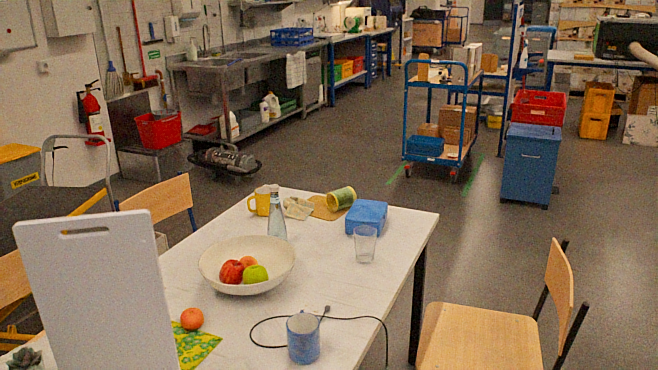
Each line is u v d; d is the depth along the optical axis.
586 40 6.589
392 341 2.269
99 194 2.401
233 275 1.381
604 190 3.852
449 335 1.636
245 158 4.017
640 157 4.569
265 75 5.193
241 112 5.312
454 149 4.193
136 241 0.912
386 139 5.221
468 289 2.643
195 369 1.126
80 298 0.933
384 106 6.625
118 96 4.147
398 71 9.262
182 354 1.172
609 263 2.844
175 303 1.367
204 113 5.268
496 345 1.583
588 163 4.437
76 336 0.963
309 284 1.446
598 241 3.092
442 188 3.954
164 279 1.481
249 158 4.035
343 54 7.922
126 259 0.921
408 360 2.115
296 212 1.863
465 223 3.372
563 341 1.290
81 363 0.990
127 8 4.082
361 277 1.476
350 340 1.213
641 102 4.918
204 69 4.438
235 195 3.898
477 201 3.706
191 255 1.613
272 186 1.551
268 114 5.280
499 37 6.976
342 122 5.893
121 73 4.139
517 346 1.575
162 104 4.662
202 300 1.379
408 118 6.017
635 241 3.077
